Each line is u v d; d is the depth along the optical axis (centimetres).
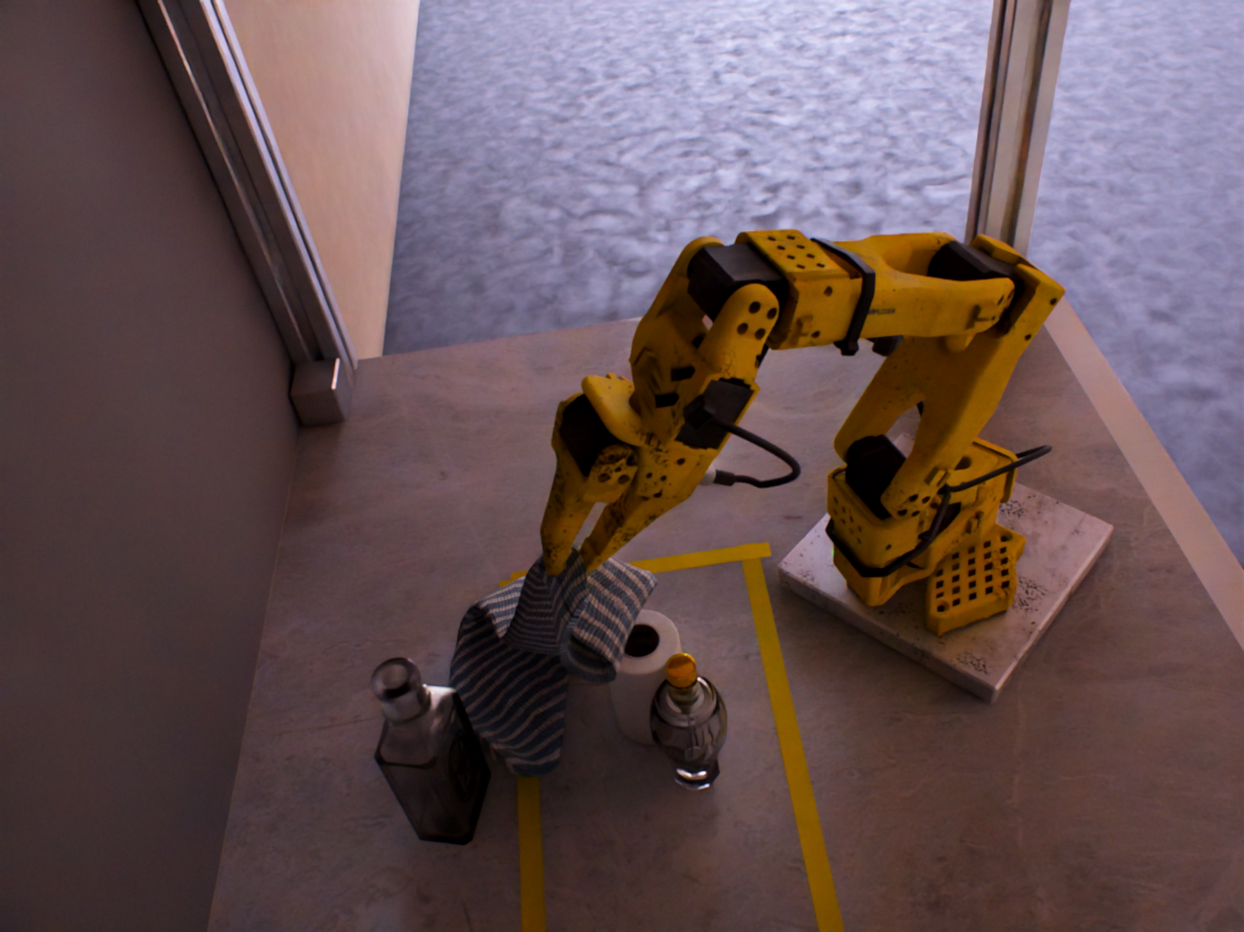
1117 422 78.0
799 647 66.8
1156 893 54.1
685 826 59.3
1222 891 53.8
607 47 325.9
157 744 55.5
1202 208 234.7
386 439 84.8
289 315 83.9
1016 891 54.9
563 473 48.5
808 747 61.9
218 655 64.6
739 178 264.2
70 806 47.0
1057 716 61.6
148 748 54.5
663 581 71.7
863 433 58.4
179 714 58.5
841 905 55.4
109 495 54.4
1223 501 176.6
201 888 58.0
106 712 51.1
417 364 91.2
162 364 62.9
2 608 44.3
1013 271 51.3
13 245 49.1
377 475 82.0
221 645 65.2
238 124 72.8
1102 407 79.2
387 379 90.2
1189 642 64.1
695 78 305.0
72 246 54.4
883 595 63.1
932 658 63.6
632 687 58.8
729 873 57.2
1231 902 53.4
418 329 234.3
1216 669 62.6
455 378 89.3
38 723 45.6
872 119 277.7
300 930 57.5
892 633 64.9
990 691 61.7
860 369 84.7
